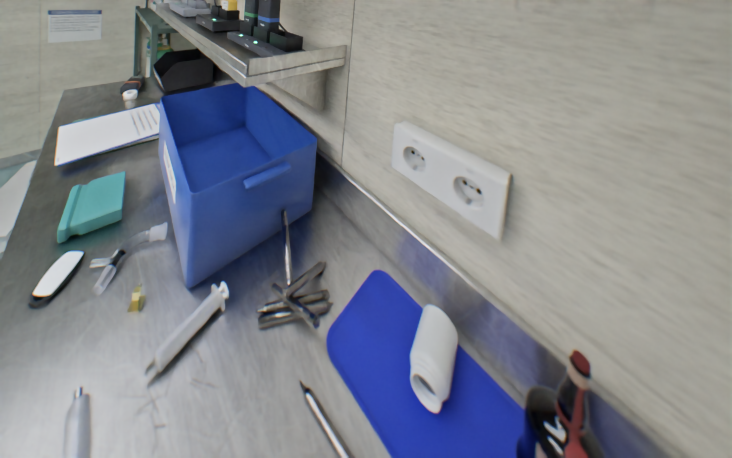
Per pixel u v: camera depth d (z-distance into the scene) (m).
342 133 0.599
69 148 0.690
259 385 0.319
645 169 0.264
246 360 0.339
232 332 0.365
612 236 0.280
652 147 0.261
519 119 0.344
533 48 0.335
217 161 0.704
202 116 0.793
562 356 0.302
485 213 0.341
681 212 0.247
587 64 0.297
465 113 0.396
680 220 0.247
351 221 0.553
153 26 1.300
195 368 0.329
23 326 0.356
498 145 0.362
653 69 0.261
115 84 1.148
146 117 0.867
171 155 0.543
